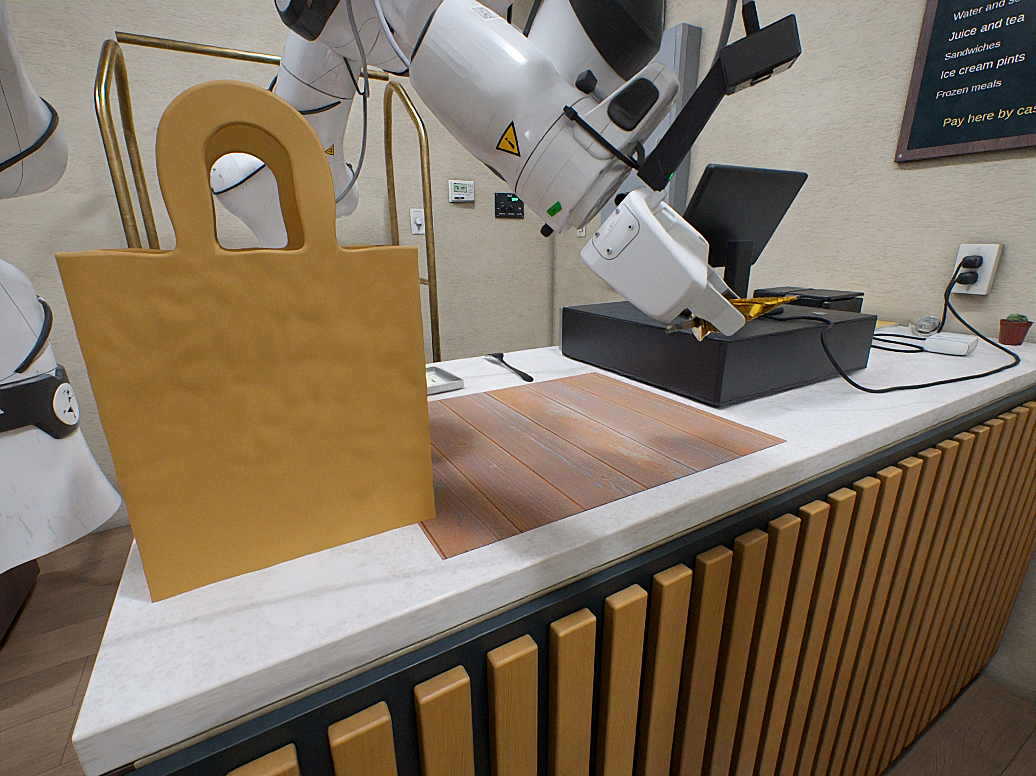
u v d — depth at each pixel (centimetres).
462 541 40.8
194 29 174.7
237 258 31.9
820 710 70.9
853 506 60.5
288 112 31.7
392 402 39.9
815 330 78.0
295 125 32.1
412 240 232.4
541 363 97.9
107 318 29.3
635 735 50.0
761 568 51.0
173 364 31.7
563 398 76.4
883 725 89.7
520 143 34.3
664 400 75.0
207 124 29.6
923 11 119.9
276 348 34.5
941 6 115.6
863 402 73.5
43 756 112.6
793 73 148.3
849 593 64.9
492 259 255.7
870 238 137.4
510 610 37.9
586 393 78.7
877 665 78.8
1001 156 112.1
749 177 78.9
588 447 58.6
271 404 35.3
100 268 28.6
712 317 35.0
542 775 43.7
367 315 37.2
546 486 49.6
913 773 107.2
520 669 36.3
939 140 119.7
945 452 70.0
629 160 33.6
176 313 31.1
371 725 30.8
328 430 37.8
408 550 39.8
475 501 46.9
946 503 75.6
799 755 72.9
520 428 64.6
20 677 133.1
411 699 33.9
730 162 170.9
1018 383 87.4
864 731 86.7
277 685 30.0
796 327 76.2
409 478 42.3
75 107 164.7
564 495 47.8
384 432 40.3
